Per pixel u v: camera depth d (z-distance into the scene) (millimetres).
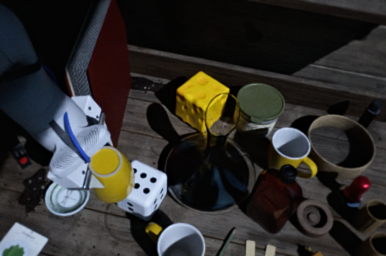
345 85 965
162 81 1043
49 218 770
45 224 761
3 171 831
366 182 773
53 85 441
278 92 913
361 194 793
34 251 723
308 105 1008
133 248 742
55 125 447
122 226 769
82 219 773
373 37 834
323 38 866
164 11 903
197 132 938
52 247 732
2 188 812
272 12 840
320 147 933
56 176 459
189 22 913
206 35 933
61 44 903
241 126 921
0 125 913
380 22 600
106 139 474
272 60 952
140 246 745
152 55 985
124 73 907
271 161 826
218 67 968
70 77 621
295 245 766
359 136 936
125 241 750
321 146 935
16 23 364
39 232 749
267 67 974
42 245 731
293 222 800
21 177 825
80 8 951
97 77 648
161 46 996
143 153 888
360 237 787
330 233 789
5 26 353
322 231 762
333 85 949
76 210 760
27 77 405
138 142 908
